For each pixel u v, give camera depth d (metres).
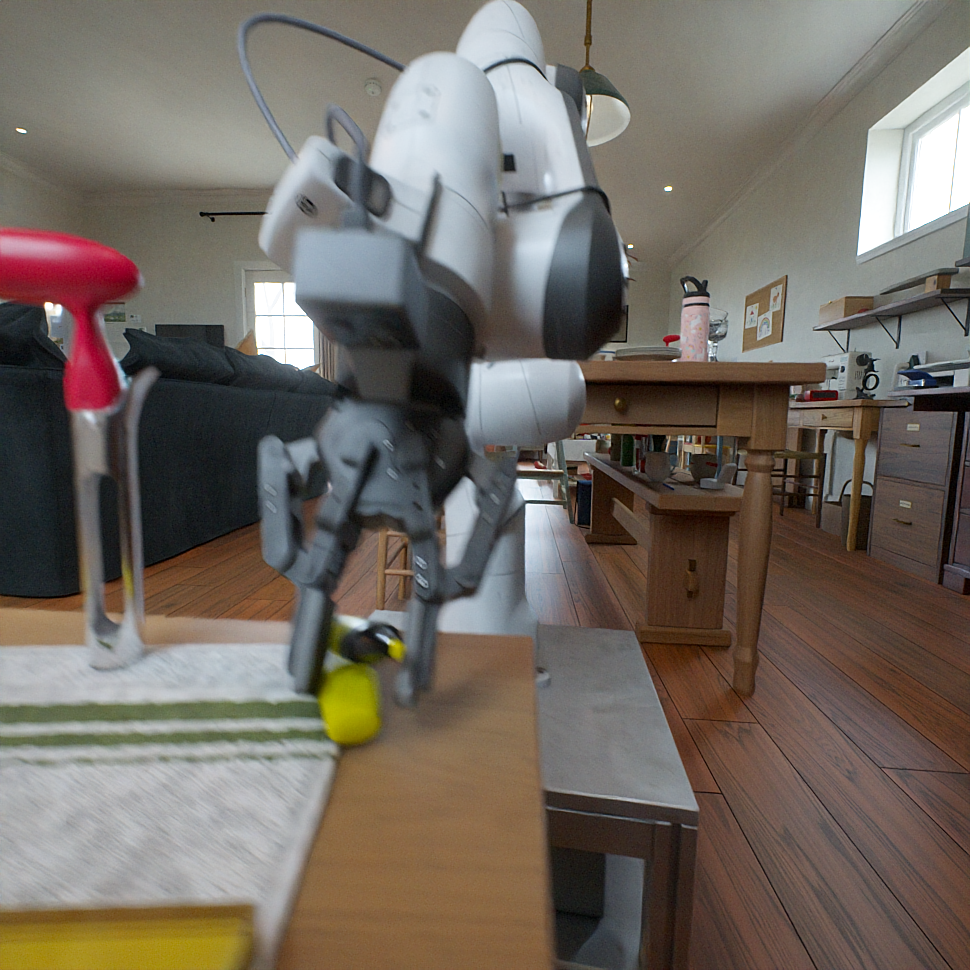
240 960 0.112
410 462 0.233
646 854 0.474
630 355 1.230
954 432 2.226
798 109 4.082
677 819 0.464
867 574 2.428
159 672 0.258
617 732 0.569
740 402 1.258
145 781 0.182
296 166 0.227
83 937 0.113
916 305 2.952
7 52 3.591
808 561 2.634
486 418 0.600
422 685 0.209
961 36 2.830
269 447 0.245
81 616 0.336
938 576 2.295
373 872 0.152
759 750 1.119
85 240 0.242
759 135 4.464
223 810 0.170
